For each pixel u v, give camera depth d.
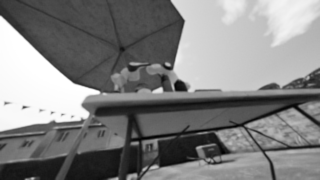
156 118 0.457
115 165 4.569
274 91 0.457
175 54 1.574
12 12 0.931
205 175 1.907
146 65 0.767
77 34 1.261
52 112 2.762
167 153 5.240
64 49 1.315
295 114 2.941
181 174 2.389
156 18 1.189
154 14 1.147
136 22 1.239
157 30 1.338
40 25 1.067
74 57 1.440
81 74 1.698
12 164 4.085
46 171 4.082
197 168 2.795
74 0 0.979
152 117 0.438
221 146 5.965
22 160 4.257
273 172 0.702
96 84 1.904
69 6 1.011
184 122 0.594
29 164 4.173
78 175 4.153
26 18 0.992
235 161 2.809
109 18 1.205
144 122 0.479
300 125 2.850
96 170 4.343
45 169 4.128
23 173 3.953
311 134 2.660
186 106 0.352
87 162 4.503
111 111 0.293
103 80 1.899
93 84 1.885
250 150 4.268
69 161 0.503
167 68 0.891
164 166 4.858
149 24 1.260
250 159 2.701
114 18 1.212
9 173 3.898
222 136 5.944
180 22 1.226
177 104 0.353
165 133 0.792
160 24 1.259
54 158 4.434
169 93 0.339
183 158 5.180
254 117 0.798
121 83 0.644
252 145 4.209
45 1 0.940
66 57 1.395
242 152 4.677
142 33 1.382
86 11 1.082
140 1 1.033
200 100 0.364
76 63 1.517
